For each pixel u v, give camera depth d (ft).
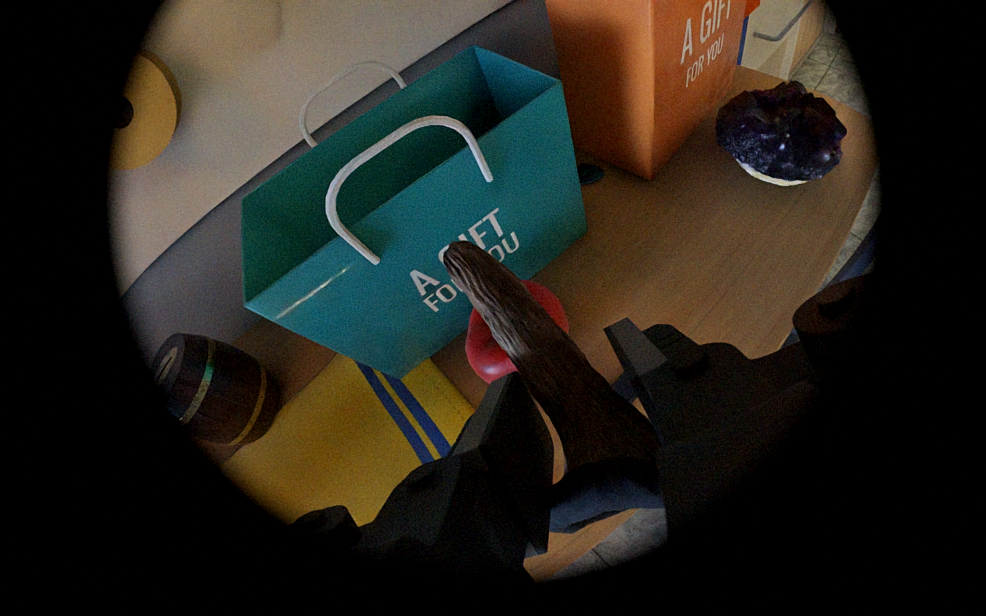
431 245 0.764
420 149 1.059
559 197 0.936
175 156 0.878
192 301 1.139
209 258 1.111
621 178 1.236
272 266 0.768
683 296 0.914
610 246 1.083
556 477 0.743
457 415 0.895
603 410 0.229
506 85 0.949
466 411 0.895
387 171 1.038
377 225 0.653
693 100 1.119
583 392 0.237
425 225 0.721
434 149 1.087
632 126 1.063
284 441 0.981
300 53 0.957
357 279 0.699
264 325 1.336
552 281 1.071
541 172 0.835
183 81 0.805
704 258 0.959
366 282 0.717
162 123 0.702
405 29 1.103
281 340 1.259
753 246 0.928
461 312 0.983
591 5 0.857
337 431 0.960
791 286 0.824
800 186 0.983
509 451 0.183
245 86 0.911
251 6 0.820
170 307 1.092
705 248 0.976
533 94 0.847
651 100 0.933
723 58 1.139
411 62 1.174
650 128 1.010
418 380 0.991
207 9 0.757
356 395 1.019
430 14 1.124
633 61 0.884
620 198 1.184
